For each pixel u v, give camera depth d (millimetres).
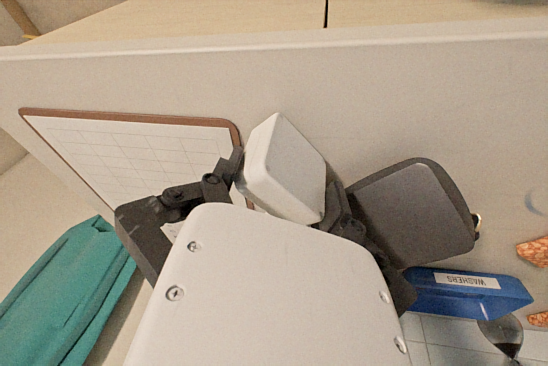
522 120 162
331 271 99
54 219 765
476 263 308
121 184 291
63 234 658
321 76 161
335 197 168
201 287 75
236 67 165
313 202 169
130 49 171
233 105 188
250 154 162
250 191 154
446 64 144
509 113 160
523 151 179
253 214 113
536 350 435
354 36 146
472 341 452
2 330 483
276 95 176
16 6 965
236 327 68
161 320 66
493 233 257
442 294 389
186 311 69
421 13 198
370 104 170
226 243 92
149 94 193
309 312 80
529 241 258
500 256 288
